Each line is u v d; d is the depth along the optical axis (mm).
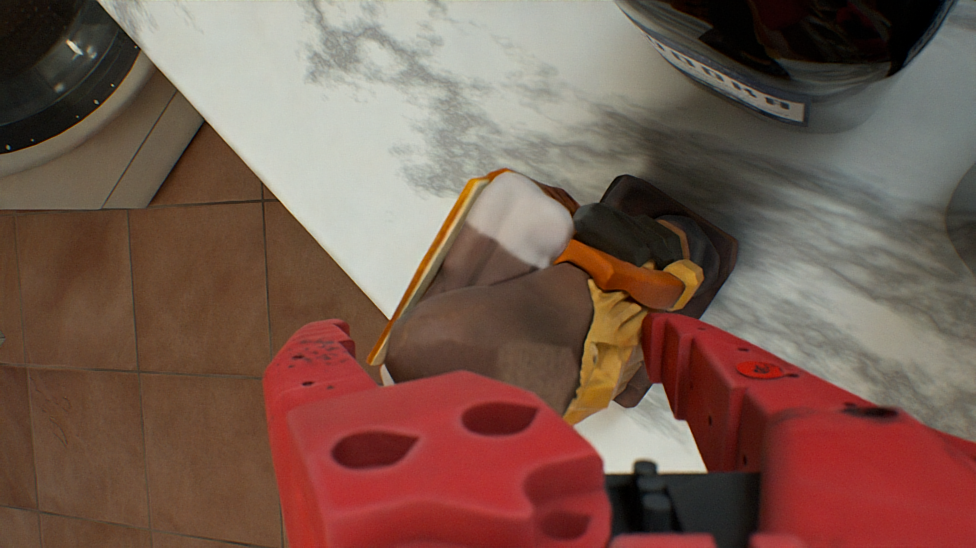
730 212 214
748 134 211
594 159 227
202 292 1391
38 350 1556
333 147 258
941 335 197
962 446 77
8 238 1563
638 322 136
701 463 222
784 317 211
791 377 100
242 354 1369
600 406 121
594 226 137
